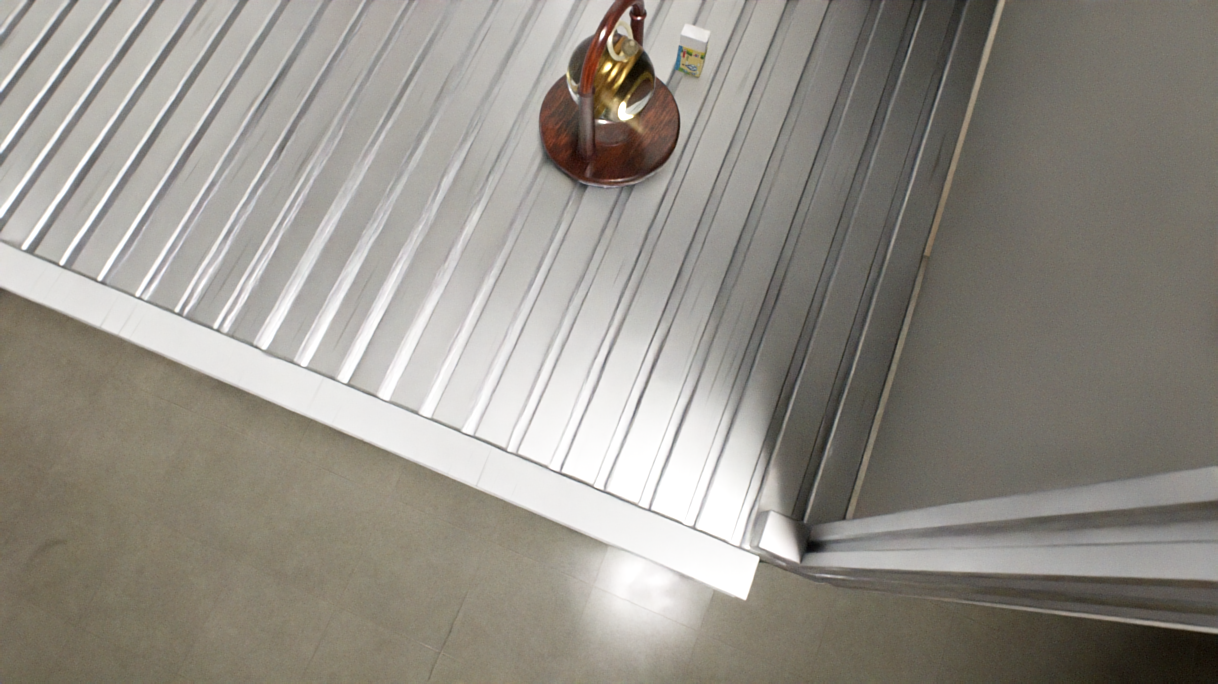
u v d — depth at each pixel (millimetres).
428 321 548
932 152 589
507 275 558
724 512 507
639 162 570
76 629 1267
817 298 565
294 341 543
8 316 1433
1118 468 251
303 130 595
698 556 501
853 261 561
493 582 1289
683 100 603
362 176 584
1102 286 305
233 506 1327
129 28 624
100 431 1367
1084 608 233
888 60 615
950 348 446
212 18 627
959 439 384
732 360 539
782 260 575
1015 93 510
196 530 1315
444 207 575
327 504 1328
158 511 1325
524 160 587
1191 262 255
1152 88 327
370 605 1278
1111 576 190
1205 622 189
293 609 1276
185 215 573
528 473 518
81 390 1390
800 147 590
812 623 1269
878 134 604
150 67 614
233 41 620
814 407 528
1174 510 179
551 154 573
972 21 626
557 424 525
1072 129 394
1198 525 177
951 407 411
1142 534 194
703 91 606
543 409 528
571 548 1306
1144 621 216
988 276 431
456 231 569
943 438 405
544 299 552
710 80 609
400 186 593
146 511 1325
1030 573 225
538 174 592
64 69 616
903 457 453
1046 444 301
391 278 562
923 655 1254
